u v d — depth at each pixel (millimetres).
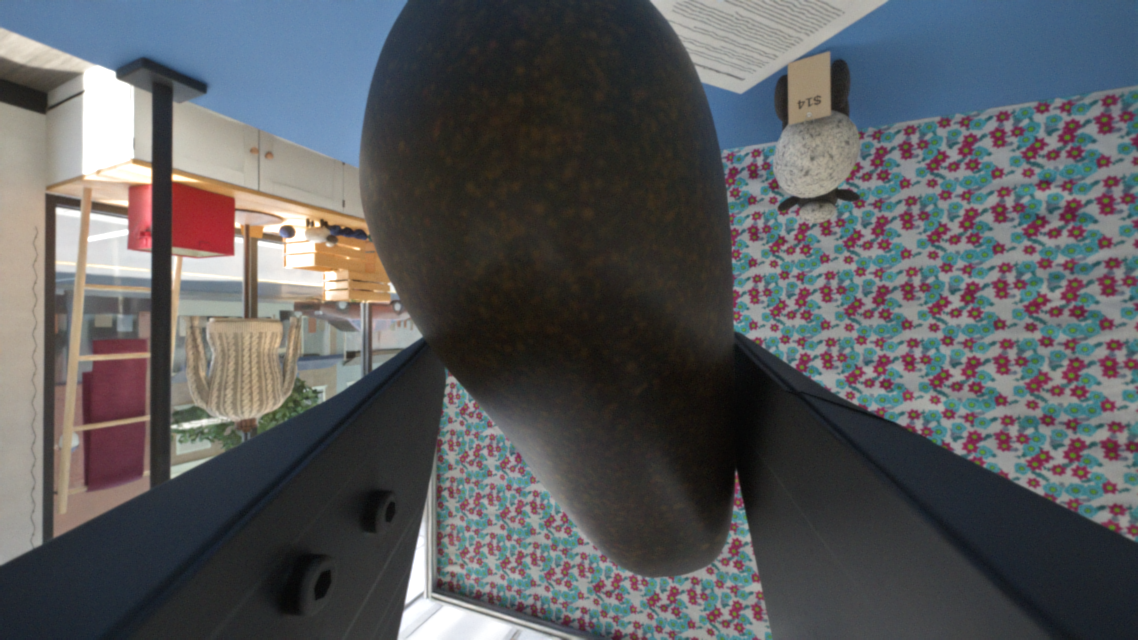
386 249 62
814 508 58
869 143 639
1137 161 529
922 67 490
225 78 505
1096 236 543
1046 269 561
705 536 75
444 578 941
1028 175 569
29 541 1909
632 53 51
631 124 50
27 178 1913
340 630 56
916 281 615
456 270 55
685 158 55
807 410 59
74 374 1917
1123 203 534
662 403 61
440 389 90
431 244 55
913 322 616
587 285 52
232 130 1954
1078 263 549
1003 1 390
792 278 678
